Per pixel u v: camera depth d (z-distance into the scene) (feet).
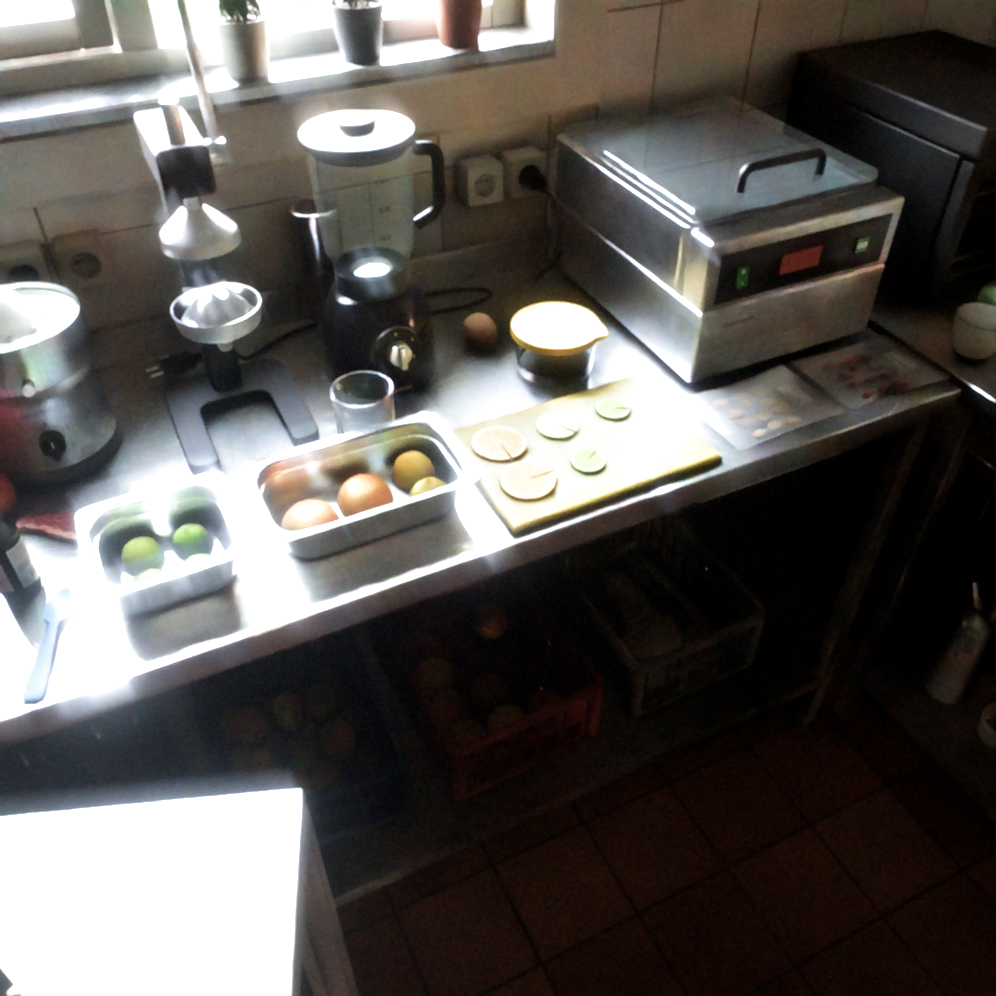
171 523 3.687
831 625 5.720
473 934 5.419
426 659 5.794
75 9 4.066
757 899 5.568
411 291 4.231
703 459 4.010
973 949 5.344
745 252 4.051
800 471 8.147
